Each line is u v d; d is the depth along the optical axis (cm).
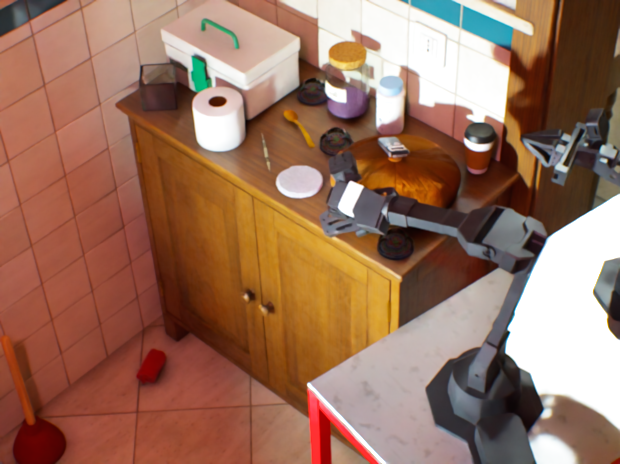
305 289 263.4
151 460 300.4
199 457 300.6
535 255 186.2
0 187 265.2
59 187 279.8
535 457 210.9
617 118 393.2
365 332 256.5
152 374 314.5
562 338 230.7
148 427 307.9
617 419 216.3
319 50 278.7
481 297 239.2
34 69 256.8
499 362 210.1
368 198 201.3
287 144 261.6
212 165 258.4
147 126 269.4
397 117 258.9
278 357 290.4
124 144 290.3
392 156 240.9
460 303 238.2
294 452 300.7
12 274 281.3
